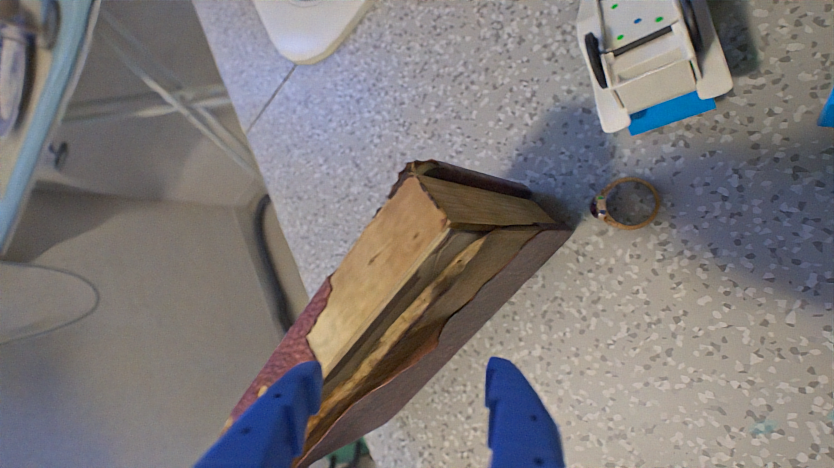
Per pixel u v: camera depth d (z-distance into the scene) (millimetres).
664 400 171
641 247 177
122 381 1233
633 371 177
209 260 1655
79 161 1352
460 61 231
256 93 343
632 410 177
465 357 224
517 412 85
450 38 236
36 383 1102
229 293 1632
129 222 1522
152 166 1501
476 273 148
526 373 204
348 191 278
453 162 232
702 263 165
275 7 320
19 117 863
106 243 1425
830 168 144
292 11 308
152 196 1626
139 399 1236
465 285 151
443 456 230
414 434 242
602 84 147
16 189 893
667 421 170
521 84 210
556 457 75
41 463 1025
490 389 101
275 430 82
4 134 836
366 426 222
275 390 92
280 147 322
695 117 167
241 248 1792
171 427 1250
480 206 148
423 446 238
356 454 1187
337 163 285
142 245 1506
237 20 363
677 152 171
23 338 1073
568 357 193
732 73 161
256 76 344
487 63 222
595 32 156
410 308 141
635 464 176
